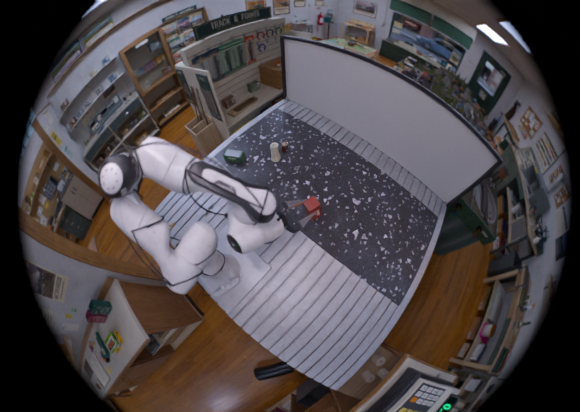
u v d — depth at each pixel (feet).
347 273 2.557
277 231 1.900
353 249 2.709
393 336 3.909
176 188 1.272
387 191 3.144
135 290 2.429
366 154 3.525
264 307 2.346
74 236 4.404
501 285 3.113
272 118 3.982
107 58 2.613
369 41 13.411
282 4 7.997
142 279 2.891
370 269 2.557
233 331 4.151
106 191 0.770
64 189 3.031
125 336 1.488
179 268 1.354
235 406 2.713
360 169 3.350
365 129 3.463
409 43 9.917
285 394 3.138
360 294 2.402
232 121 5.015
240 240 1.594
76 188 3.831
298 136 3.710
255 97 5.552
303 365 1.908
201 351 3.710
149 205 5.905
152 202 5.964
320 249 2.731
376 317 2.213
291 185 3.202
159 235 1.236
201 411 2.276
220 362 3.601
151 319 2.188
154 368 2.509
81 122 3.373
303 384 3.032
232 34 3.582
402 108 2.479
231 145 3.639
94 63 2.200
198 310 4.234
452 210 3.252
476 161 1.873
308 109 4.137
